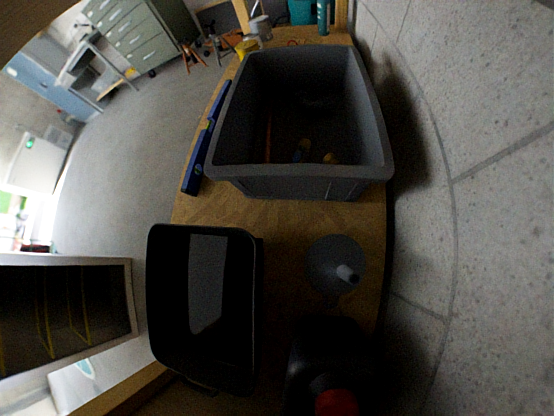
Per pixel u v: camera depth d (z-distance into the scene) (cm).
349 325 25.8
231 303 34.4
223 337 32.7
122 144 97.5
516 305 5.3
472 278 11.2
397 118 31.6
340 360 15.8
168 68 117.0
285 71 37.3
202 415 21.4
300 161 36.6
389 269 34.4
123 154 93.1
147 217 73.0
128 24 53.7
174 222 43.1
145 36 68.6
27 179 92.4
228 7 76.5
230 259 36.6
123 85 146.3
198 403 24.8
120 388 16.6
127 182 83.6
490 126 8.8
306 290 33.9
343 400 10.5
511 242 7.1
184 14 74.5
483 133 9.9
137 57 85.1
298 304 33.4
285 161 40.4
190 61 109.0
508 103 6.1
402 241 30.3
